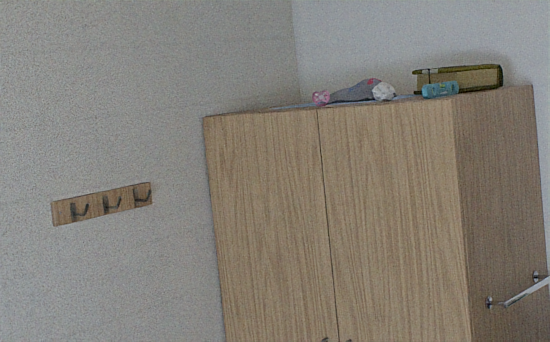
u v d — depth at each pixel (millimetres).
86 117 3110
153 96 3345
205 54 3559
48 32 2998
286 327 3421
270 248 3416
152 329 3310
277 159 3355
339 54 3884
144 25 3321
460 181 3025
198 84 3525
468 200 3059
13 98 2889
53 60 3011
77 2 3092
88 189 3107
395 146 3109
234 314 3537
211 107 3576
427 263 3099
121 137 3224
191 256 3471
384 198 3153
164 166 3377
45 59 2986
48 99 2991
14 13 2900
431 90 3081
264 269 3441
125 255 3223
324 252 3300
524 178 3393
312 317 3358
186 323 3441
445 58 3647
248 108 3742
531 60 3472
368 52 3815
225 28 3651
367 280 3224
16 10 2906
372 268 3208
